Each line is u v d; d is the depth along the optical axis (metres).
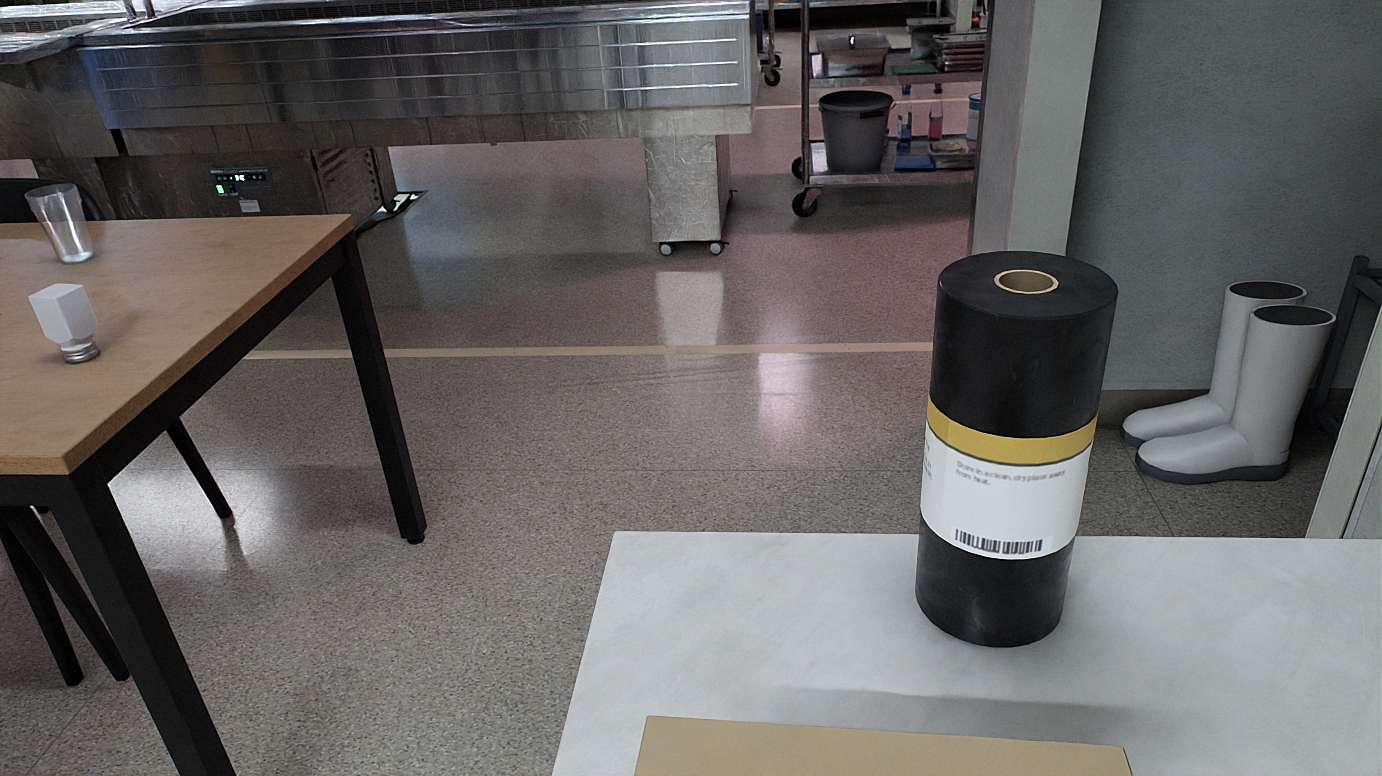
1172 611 0.508
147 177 3.747
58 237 1.714
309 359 2.889
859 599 0.530
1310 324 1.959
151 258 1.586
